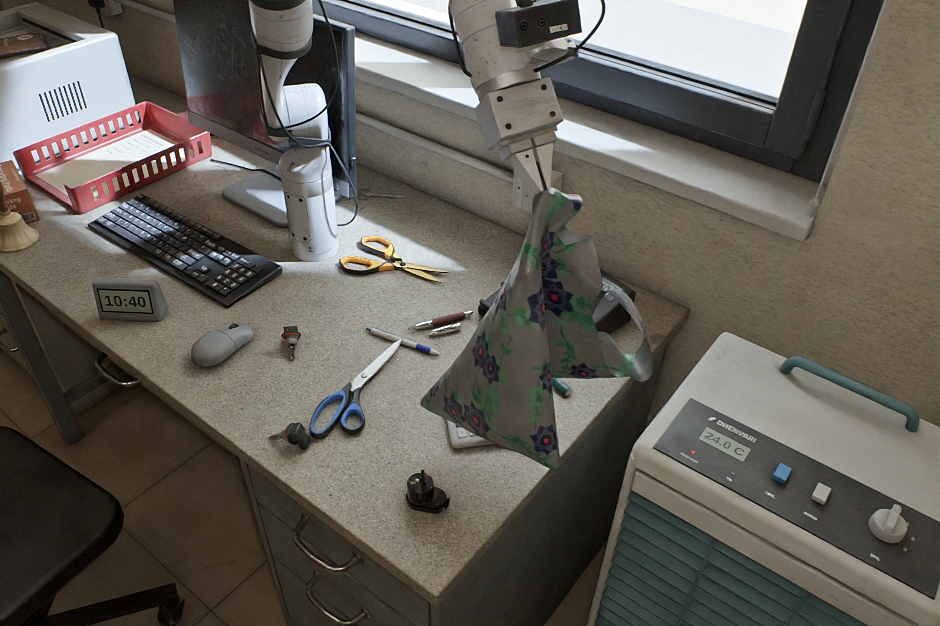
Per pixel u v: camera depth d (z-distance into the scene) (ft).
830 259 3.756
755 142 4.028
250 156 5.735
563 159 4.487
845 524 2.865
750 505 2.939
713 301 4.332
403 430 3.657
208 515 6.106
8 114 5.420
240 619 5.426
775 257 3.943
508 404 2.882
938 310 3.540
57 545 4.159
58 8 7.439
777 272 3.980
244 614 5.458
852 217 3.579
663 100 4.240
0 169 5.010
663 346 4.295
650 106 4.310
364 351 4.083
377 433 3.637
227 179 5.459
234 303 4.367
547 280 2.957
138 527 5.993
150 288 4.115
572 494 4.285
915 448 3.179
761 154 4.116
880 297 3.691
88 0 6.601
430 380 3.927
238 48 4.657
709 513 3.079
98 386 6.638
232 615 5.448
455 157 4.947
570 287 2.924
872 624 2.820
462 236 4.969
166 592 5.220
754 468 3.068
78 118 5.866
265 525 4.213
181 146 5.451
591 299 2.915
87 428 6.775
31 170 5.432
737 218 3.968
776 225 3.759
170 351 4.037
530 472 3.481
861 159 3.416
